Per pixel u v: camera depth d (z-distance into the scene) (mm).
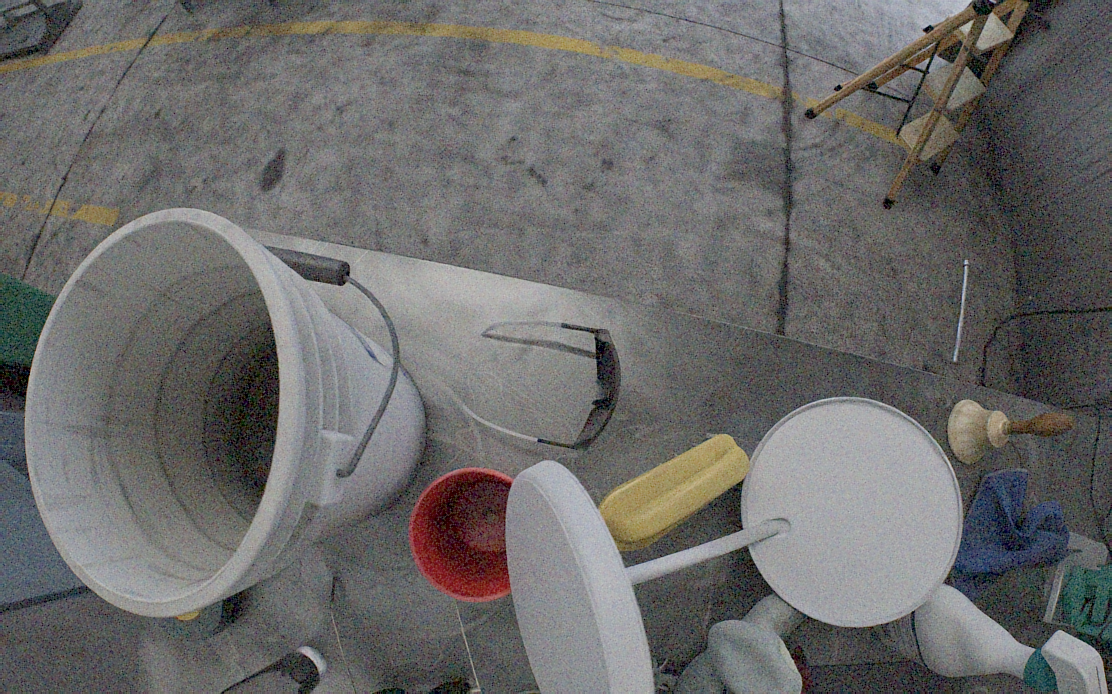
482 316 472
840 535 328
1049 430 327
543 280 1432
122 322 236
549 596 228
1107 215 1033
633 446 447
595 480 438
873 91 1338
